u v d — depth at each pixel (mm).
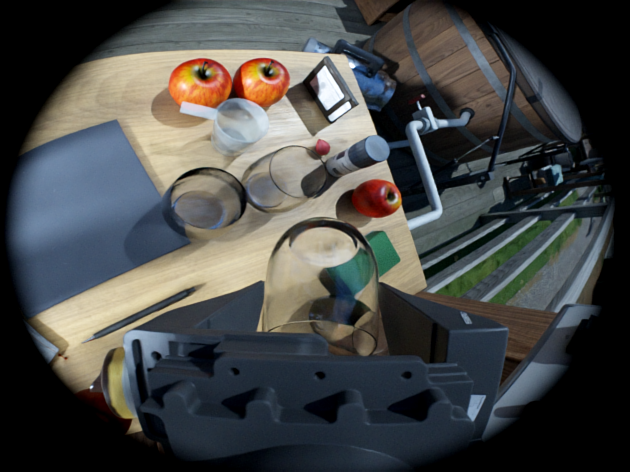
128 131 286
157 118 301
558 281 2985
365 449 52
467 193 2039
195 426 54
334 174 404
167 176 305
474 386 74
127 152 281
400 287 467
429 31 1086
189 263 311
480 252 1324
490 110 1143
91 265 259
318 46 1067
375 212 390
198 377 60
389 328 127
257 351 65
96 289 263
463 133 1348
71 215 253
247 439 54
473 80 1069
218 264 327
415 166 1766
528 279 2521
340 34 1551
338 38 1540
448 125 1111
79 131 257
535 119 1074
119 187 277
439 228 1847
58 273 243
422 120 1012
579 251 3540
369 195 378
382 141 336
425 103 1313
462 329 75
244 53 357
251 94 316
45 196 240
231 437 54
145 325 76
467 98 1154
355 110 445
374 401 58
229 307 102
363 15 1659
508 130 1212
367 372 58
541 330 276
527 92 936
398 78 1333
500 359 74
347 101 361
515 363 242
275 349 67
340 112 386
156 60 301
